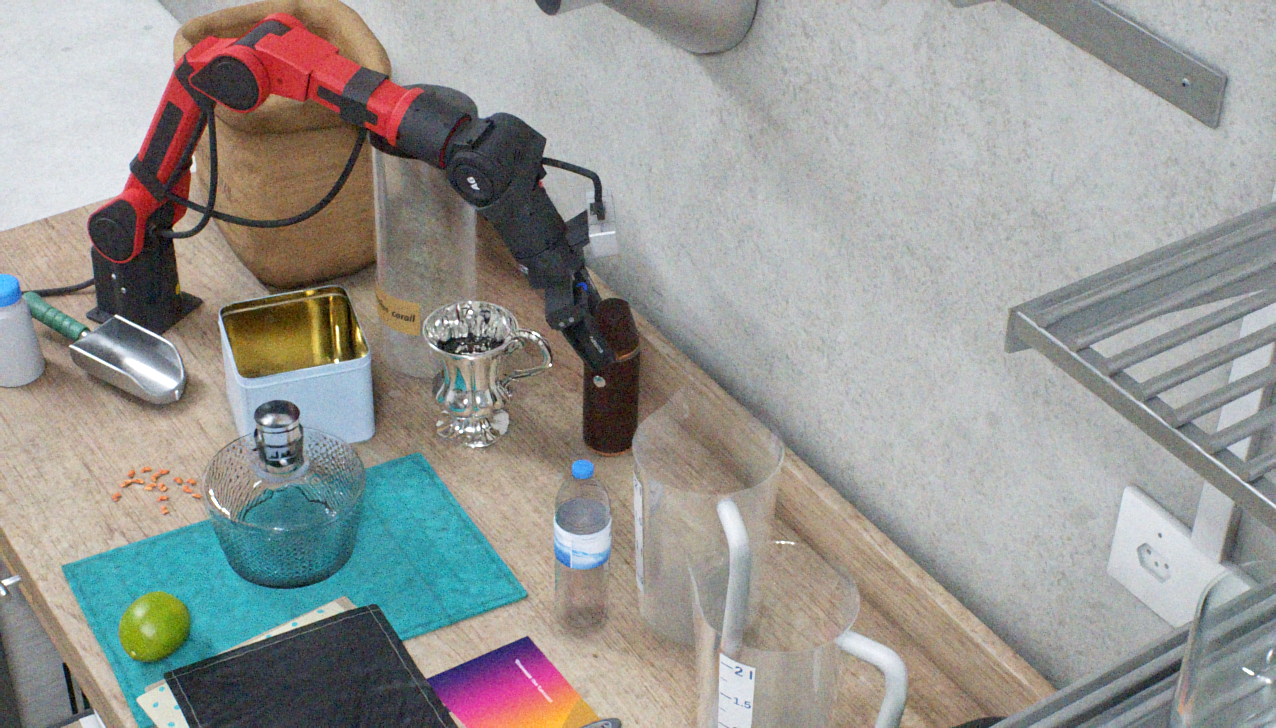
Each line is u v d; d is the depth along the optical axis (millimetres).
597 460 2090
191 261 2344
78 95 2688
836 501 1944
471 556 1969
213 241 2377
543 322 2271
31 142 2594
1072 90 1527
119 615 1891
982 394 1740
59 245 2363
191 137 2042
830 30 1755
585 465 1805
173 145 2073
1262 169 1393
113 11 2871
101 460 2068
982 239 1674
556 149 2236
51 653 2809
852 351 1883
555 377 2195
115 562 1947
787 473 1987
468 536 1991
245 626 1886
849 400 1913
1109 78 1490
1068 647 1751
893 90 1709
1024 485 1731
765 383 2028
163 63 2758
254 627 1885
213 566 1947
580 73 2139
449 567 1956
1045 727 1208
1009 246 1648
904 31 1671
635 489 1828
